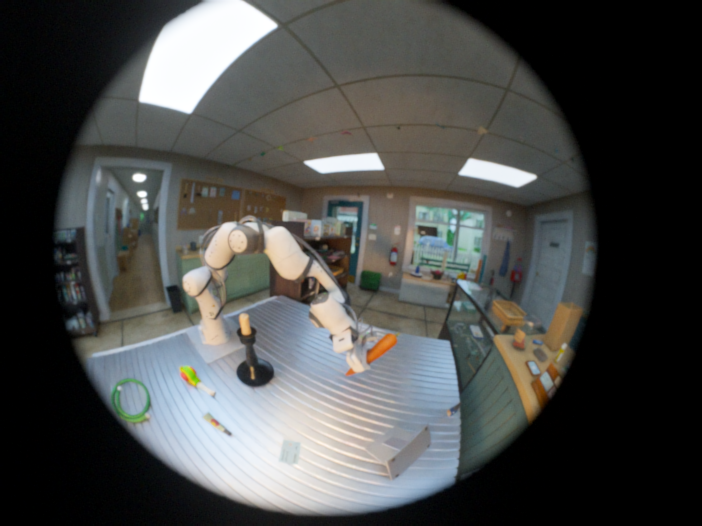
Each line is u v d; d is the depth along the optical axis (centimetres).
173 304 156.7
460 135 96.5
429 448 13.9
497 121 52.8
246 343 44.4
